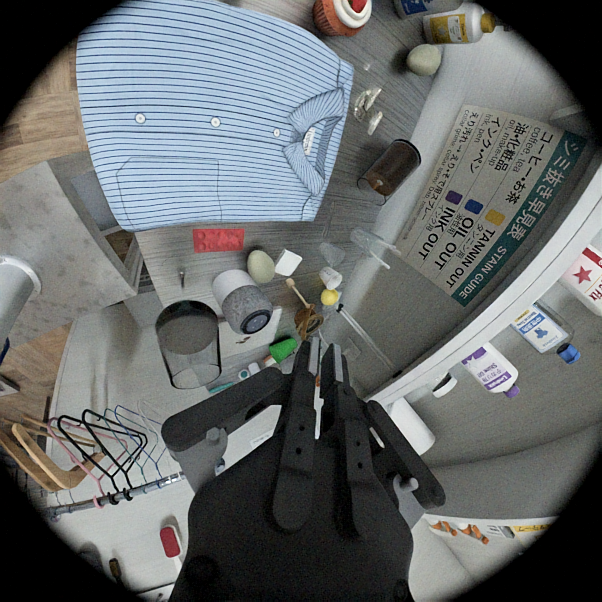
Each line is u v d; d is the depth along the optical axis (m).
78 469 0.292
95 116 0.109
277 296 0.520
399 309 0.521
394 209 0.464
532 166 0.190
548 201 0.185
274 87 0.176
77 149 0.461
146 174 0.173
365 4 0.101
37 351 0.798
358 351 0.702
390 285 0.533
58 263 0.258
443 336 0.417
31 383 0.861
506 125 0.198
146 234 0.243
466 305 0.358
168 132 0.166
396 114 0.297
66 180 0.210
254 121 0.202
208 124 0.180
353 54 0.189
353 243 0.532
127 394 0.646
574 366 0.177
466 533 0.264
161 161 0.177
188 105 0.155
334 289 0.602
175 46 0.103
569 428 0.169
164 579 0.230
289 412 0.070
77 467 0.311
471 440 0.360
